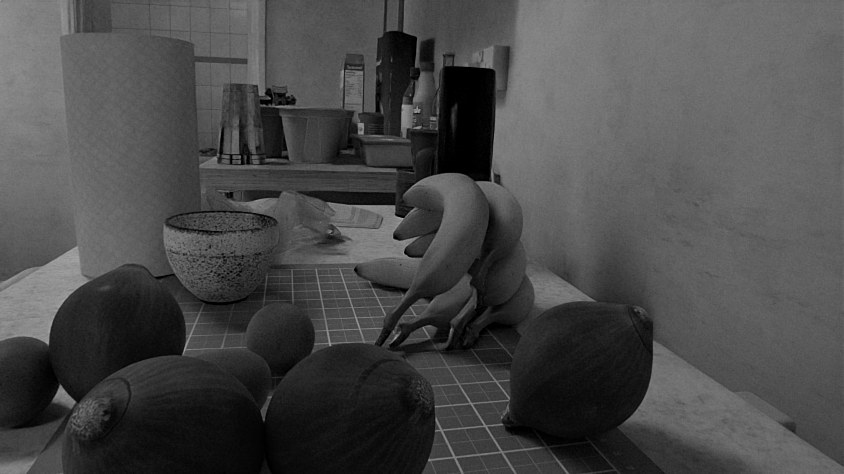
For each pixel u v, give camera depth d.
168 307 0.304
